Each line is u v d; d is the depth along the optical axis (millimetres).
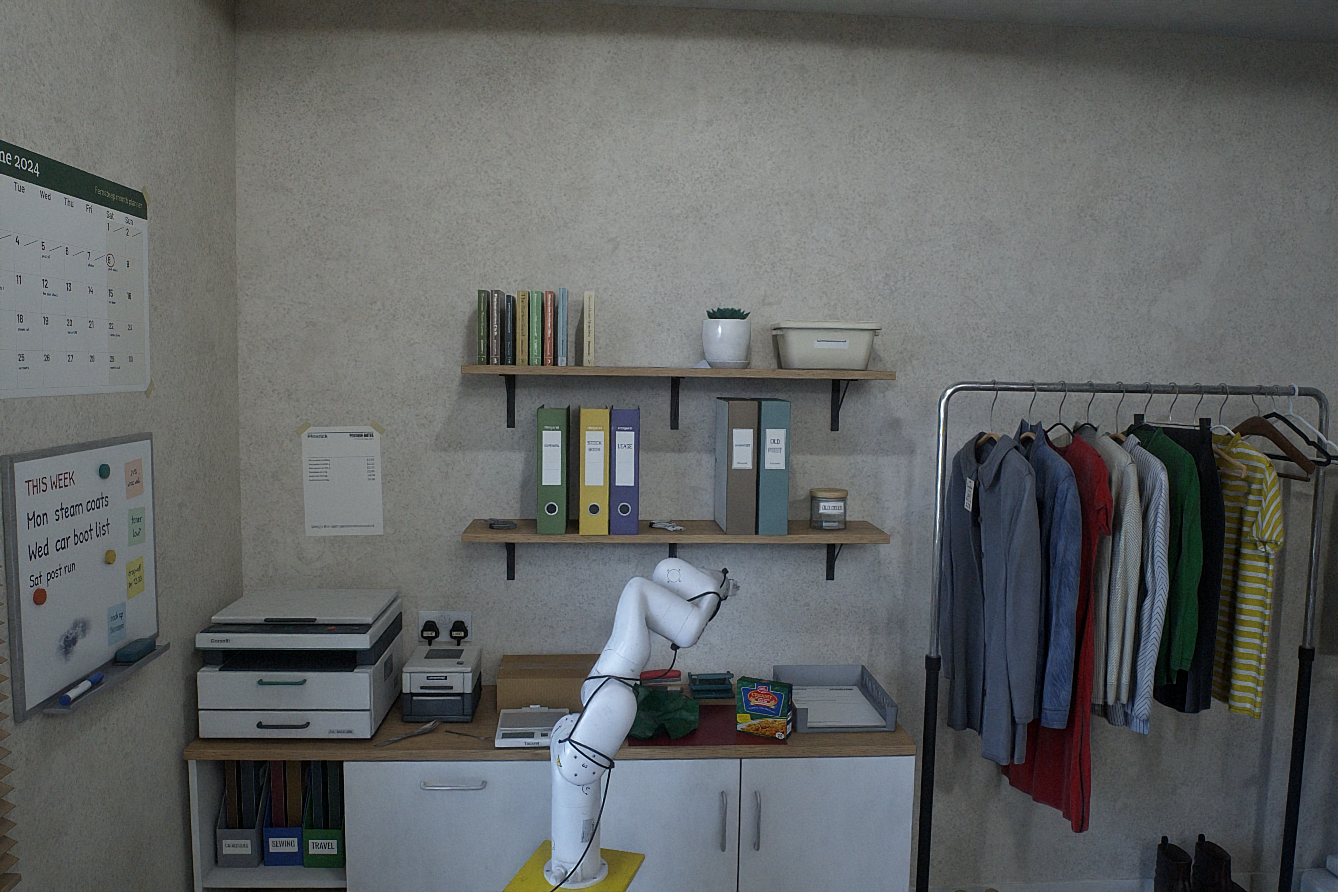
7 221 1589
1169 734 2903
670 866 2325
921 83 2695
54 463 1720
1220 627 2537
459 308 2664
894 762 2340
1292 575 2887
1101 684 2401
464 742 2314
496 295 2514
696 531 2563
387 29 2591
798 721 2401
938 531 2498
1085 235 2761
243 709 2276
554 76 2630
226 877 2300
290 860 2364
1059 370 2788
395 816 2271
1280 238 2799
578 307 2685
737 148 2677
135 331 2048
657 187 2672
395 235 2637
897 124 2700
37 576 1667
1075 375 2792
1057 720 2352
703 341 2590
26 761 1654
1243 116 2763
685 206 2681
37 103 1667
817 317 2730
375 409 2672
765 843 2336
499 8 2606
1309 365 2837
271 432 2658
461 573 2724
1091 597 2356
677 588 2022
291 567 2692
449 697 2426
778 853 2340
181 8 2233
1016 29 2700
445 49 2605
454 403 2684
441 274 2654
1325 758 2945
